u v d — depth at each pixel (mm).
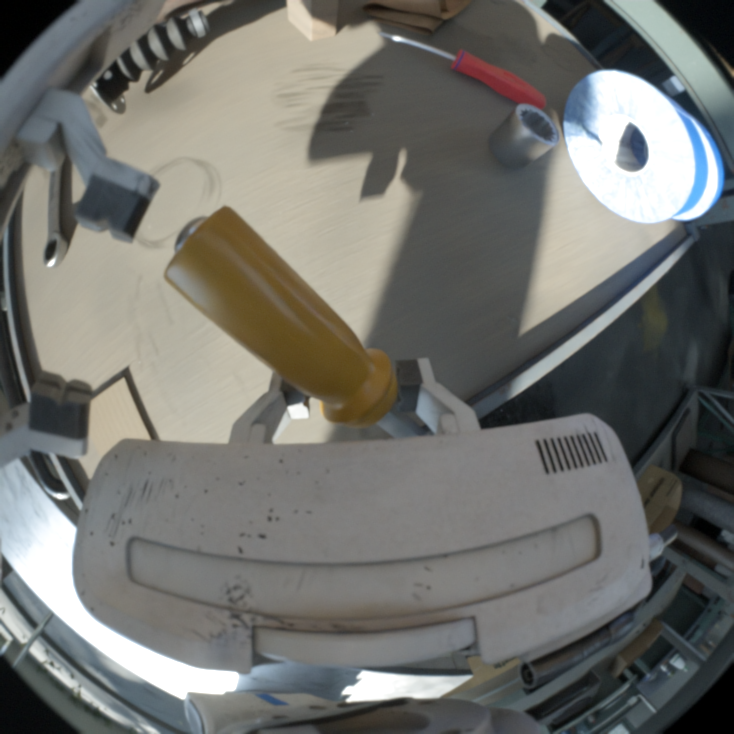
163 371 176
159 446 87
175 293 172
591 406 923
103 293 162
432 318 196
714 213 188
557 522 67
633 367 946
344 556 65
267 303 83
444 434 94
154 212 162
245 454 87
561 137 195
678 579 366
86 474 171
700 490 724
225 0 121
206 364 180
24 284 141
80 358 163
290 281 90
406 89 175
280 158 171
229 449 88
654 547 60
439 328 197
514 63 180
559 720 284
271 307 84
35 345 152
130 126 144
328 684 227
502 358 205
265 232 177
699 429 1009
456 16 164
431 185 187
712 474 717
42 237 140
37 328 151
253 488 79
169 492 75
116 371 170
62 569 167
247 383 185
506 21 170
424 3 122
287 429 191
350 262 186
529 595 53
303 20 132
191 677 206
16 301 138
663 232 225
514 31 173
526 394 873
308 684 224
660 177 117
